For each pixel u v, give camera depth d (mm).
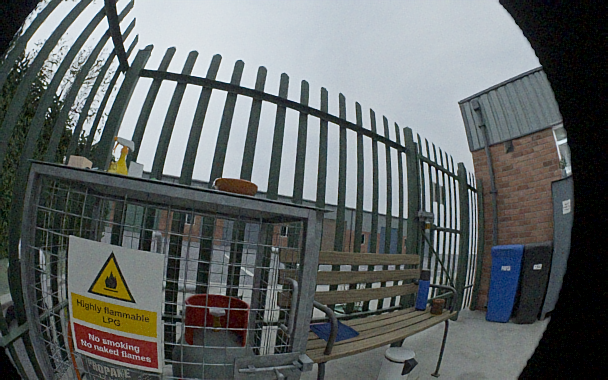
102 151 905
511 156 1683
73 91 600
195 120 1150
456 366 844
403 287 1221
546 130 935
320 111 1384
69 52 454
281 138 1306
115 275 391
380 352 1340
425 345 1317
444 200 1855
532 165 1316
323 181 1368
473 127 2310
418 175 1638
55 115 1901
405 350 866
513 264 1259
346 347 688
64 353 561
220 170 1166
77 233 3242
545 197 1083
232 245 1137
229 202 492
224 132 1203
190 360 567
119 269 396
